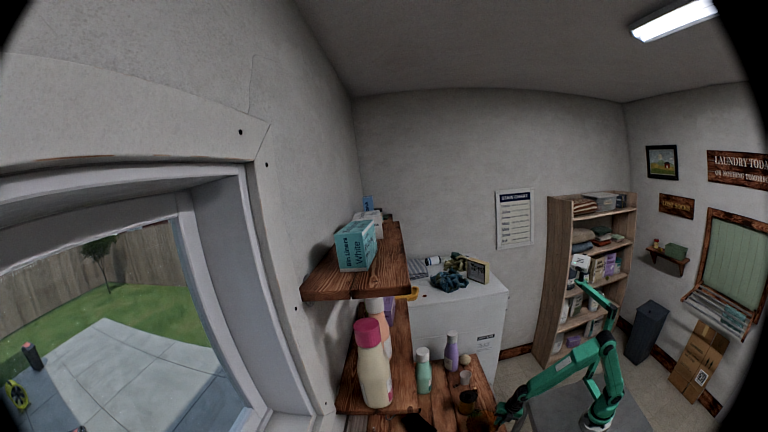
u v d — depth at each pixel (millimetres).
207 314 342
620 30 444
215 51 252
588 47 710
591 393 618
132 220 217
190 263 325
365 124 1775
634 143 1419
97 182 108
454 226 1867
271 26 424
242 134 312
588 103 1519
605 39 572
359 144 1809
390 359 739
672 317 916
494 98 1640
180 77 195
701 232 655
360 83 1455
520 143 1689
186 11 171
